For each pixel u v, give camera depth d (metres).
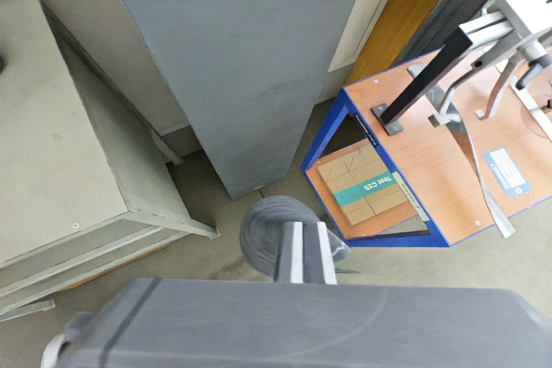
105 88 0.681
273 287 0.073
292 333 0.060
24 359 1.159
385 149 0.573
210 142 0.616
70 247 0.606
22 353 1.164
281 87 0.520
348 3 0.382
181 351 0.057
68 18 0.551
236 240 1.299
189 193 1.349
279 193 1.359
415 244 0.635
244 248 0.293
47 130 0.407
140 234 0.616
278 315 0.065
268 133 0.712
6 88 0.422
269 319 0.064
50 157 0.397
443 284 1.271
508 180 0.562
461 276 1.282
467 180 0.561
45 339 1.179
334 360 0.054
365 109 0.595
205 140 0.595
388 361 0.053
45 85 0.425
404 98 0.494
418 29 0.876
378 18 0.983
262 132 0.689
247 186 1.190
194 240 1.294
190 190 1.352
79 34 0.591
